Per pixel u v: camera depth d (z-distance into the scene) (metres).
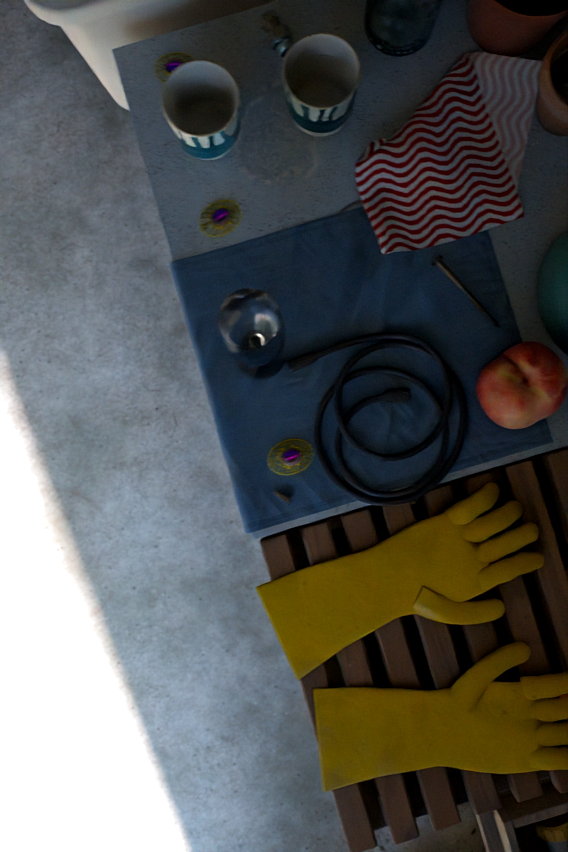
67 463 1.635
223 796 1.601
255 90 0.857
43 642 1.617
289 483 0.834
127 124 1.671
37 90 1.675
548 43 0.860
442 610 0.813
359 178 0.839
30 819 1.599
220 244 0.848
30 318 1.650
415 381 0.832
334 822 1.599
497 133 0.853
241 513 0.836
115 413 1.640
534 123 0.855
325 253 0.846
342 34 0.860
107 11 0.820
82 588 1.622
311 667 0.823
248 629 1.618
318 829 1.598
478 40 0.848
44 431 1.638
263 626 1.618
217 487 1.633
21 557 1.625
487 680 0.812
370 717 0.816
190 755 1.605
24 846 1.596
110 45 0.915
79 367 1.645
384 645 0.827
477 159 0.849
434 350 0.826
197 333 0.839
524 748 0.805
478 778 0.820
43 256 1.657
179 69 0.758
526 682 0.809
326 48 0.778
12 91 1.675
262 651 1.616
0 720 1.609
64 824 1.598
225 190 0.851
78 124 1.671
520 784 0.820
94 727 1.608
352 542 0.832
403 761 0.813
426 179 0.843
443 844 1.597
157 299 1.652
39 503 1.631
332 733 0.818
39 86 1.675
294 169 0.852
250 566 1.625
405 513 0.834
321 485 0.834
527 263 0.847
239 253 0.847
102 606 1.620
